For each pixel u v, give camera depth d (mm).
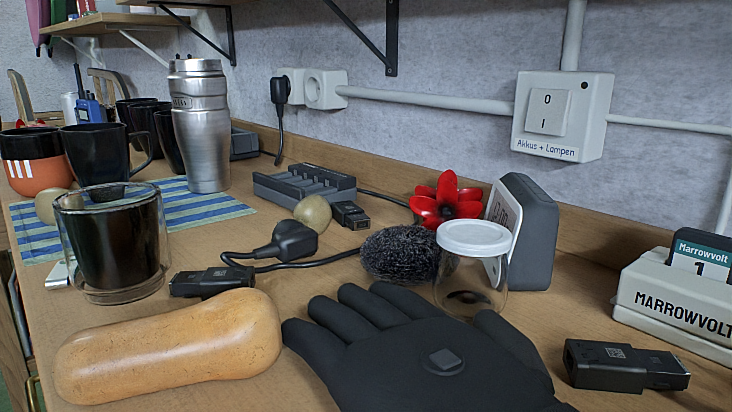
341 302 374
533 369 265
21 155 637
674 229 422
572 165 485
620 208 456
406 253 409
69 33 1891
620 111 437
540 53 487
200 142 654
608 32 431
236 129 937
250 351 277
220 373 279
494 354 268
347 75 746
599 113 428
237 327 277
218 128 660
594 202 475
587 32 446
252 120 1046
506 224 422
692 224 410
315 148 828
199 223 571
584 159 434
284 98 800
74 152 598
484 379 246
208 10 1107
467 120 578
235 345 275
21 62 2460
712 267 341
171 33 1336
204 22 1139
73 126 639
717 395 289
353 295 359
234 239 526
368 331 300
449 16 567
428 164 647
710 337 317
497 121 545
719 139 382
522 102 470
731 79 368
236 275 399
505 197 432
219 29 1081
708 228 401
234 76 1071
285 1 841
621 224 439
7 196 678
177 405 281
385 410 230
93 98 897
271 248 442
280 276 440
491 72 537
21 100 1481
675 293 329
